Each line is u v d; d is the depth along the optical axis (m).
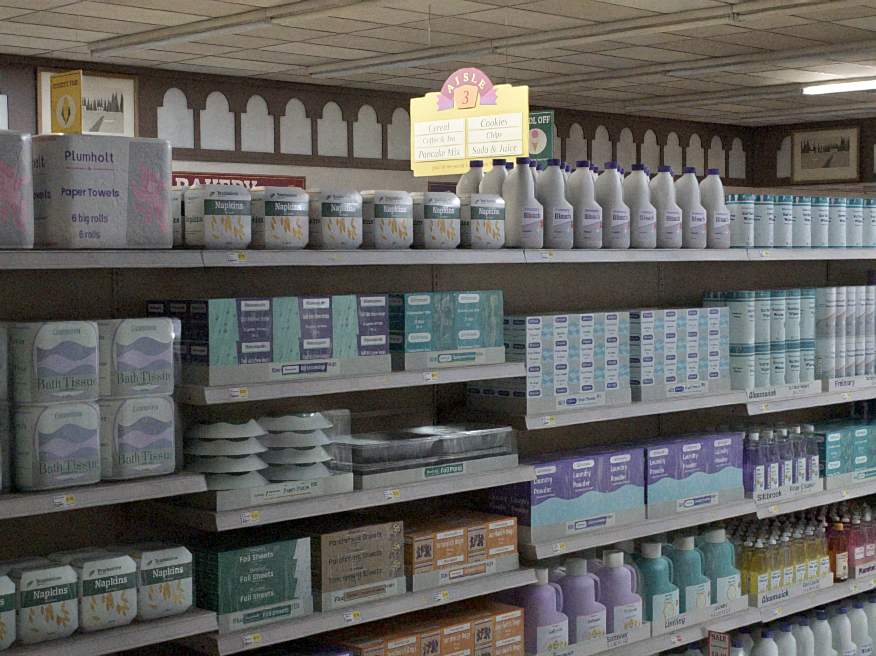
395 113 17.086
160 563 3.796
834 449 6.041
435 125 11.127
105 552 3.816
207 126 15.275
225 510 3.925
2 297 3.900
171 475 3.862
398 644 4.359
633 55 14.125
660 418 5.872
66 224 3.628
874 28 12.560
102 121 14.359
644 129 20.257
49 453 3.609
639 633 5.144
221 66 14.701
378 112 16.879
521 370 4.717
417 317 4.459
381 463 4.588
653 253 5.177
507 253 4.662
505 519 4.694
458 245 4.649
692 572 5.356
